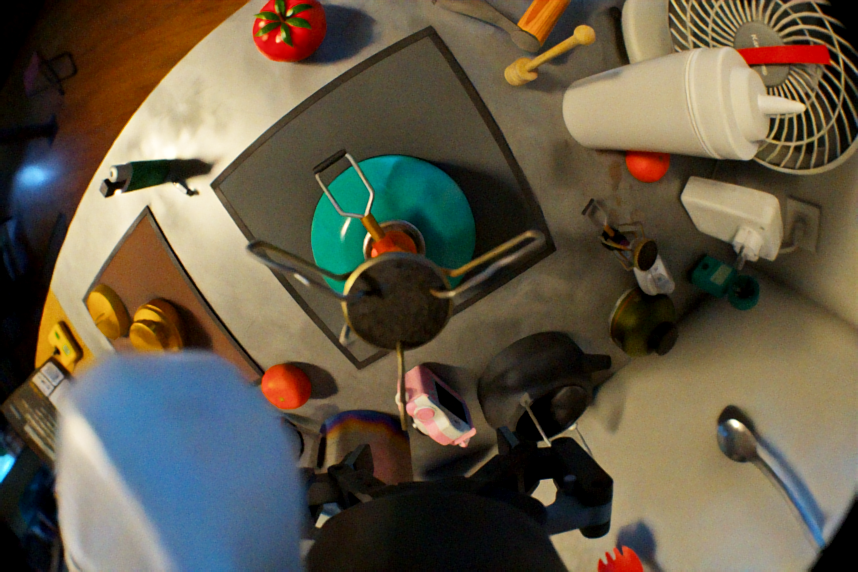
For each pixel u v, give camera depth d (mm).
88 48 503
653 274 267
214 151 200
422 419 253
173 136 186
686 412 232
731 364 225
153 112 172
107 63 596
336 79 191
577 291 287
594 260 276
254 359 278
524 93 211
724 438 160
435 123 213
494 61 199
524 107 216
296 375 264
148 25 593
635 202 257
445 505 55
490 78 204
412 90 202
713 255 301
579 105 192
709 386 231
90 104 649
